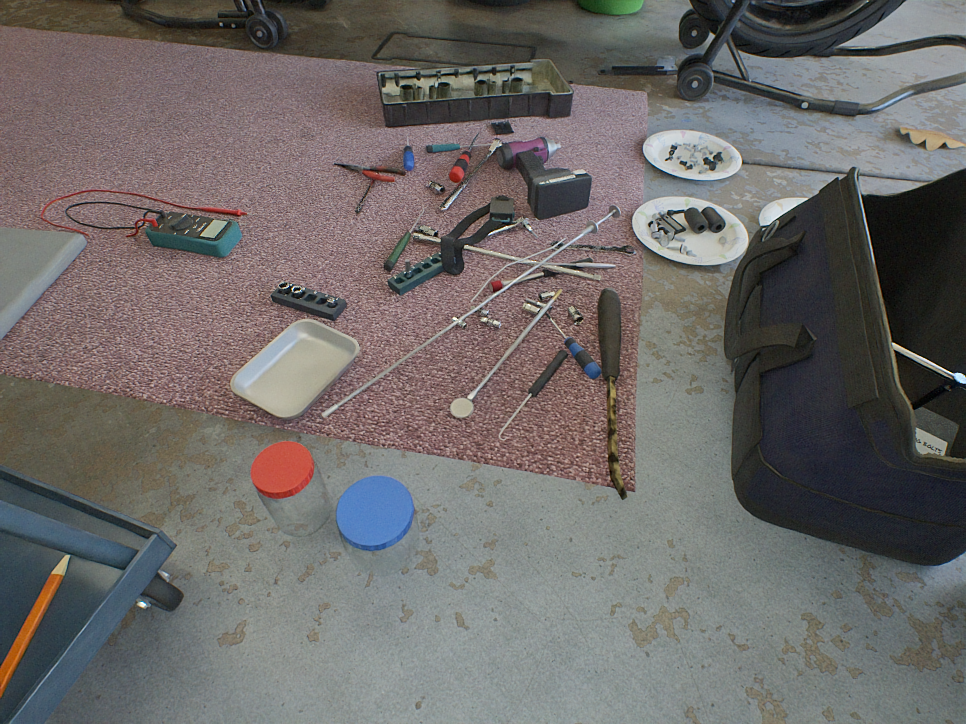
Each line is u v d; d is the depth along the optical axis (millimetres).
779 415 658
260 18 1594
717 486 743
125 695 574
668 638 619
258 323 917
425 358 874
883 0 1350
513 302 961
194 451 763
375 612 631
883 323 617
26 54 1598
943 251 860
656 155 1289
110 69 1542
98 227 1072
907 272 932
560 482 743
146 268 1001
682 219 1136
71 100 1418
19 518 440
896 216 884
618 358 851
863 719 572
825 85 1572
